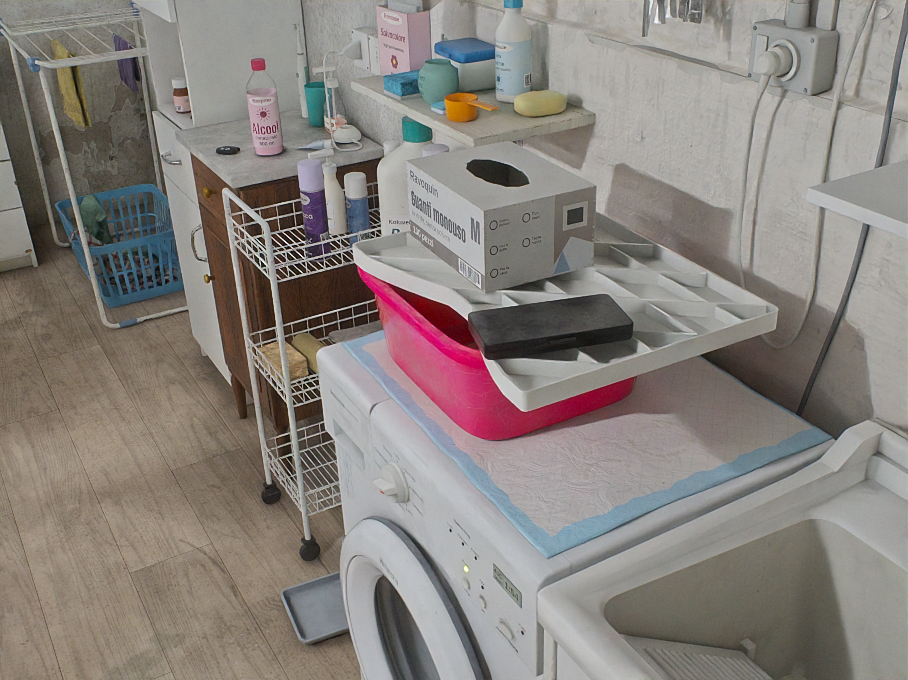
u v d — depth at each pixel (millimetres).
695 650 1113
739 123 1342
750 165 1345
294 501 2343
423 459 1255
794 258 1323
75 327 3447
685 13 1375
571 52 1625
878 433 1211
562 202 1251
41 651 2122
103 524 2492
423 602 1292
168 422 2896
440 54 1764
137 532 2461
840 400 1321
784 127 1276
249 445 2780
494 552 1123
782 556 1178
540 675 1137
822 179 1235
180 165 2724
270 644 2119
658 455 1232
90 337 3378
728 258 1432
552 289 1286
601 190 1655
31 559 2384
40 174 3863
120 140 4343
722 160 1389
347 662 2068
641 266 1330
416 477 1274
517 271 1264
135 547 2411
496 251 1235
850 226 1228
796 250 1316
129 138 4359
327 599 2229
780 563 1180
